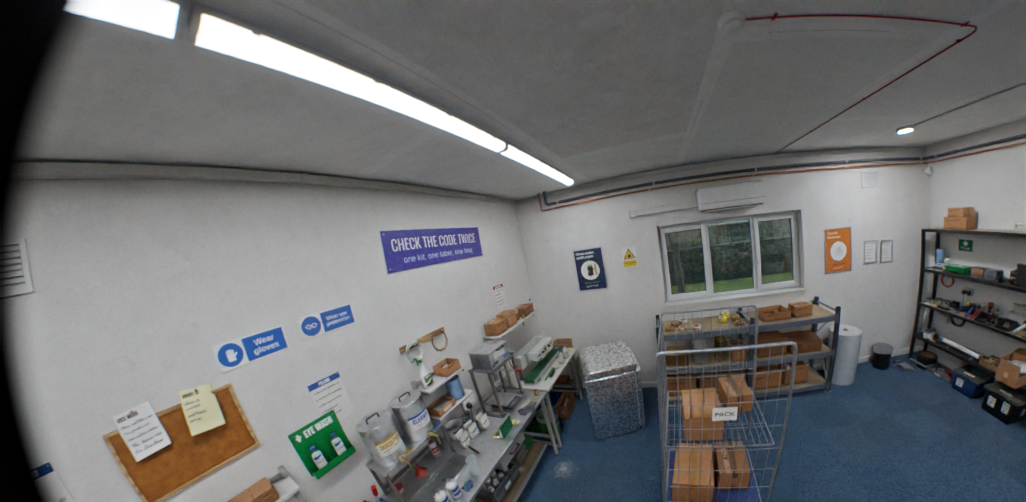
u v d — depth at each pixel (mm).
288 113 610
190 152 455
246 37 263
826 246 2639
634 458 2401
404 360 1715
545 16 617
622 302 3567
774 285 3024
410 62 658
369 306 1501
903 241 2256
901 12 405
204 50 231
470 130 1202
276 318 917
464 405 1973
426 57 663
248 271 798
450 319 2266
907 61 639
